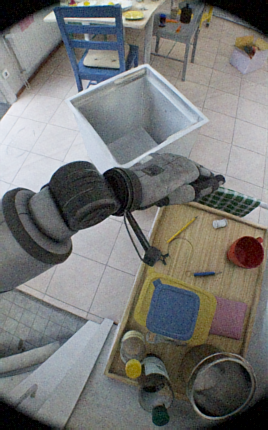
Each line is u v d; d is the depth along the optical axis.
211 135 1.727
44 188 0.294
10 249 0.253
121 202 0.332
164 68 2.008
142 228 1.473
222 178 0.468
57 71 2.014
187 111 1.149
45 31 1.732
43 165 1.643
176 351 0.572
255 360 0.539
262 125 1.772
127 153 1.633
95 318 1.288
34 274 0.298
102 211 0.290
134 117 1.557
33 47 1.706
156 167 0.402
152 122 1.521
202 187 0.436
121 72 1.306
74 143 1.707
